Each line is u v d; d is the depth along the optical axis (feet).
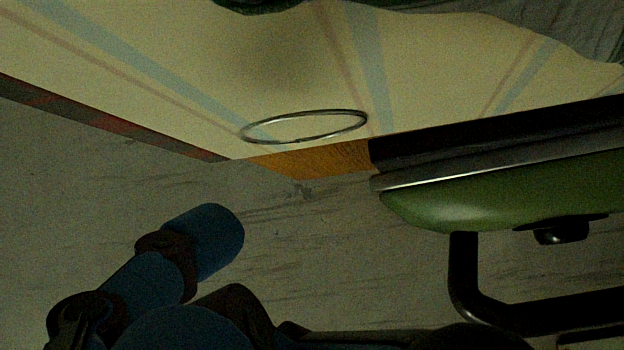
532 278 1.698
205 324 0.211
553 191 1.161
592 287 1.644
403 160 1.200
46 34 0.383
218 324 0.215
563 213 1.170
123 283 0.396
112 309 0.364
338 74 0.575
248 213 1.986
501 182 1.211
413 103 0.759
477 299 1.263
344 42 0.480
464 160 1.253
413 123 0.912
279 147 0.976
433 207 1.308
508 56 0.586
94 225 2.140
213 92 0.583
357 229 1.875
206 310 0.221
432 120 0.907
